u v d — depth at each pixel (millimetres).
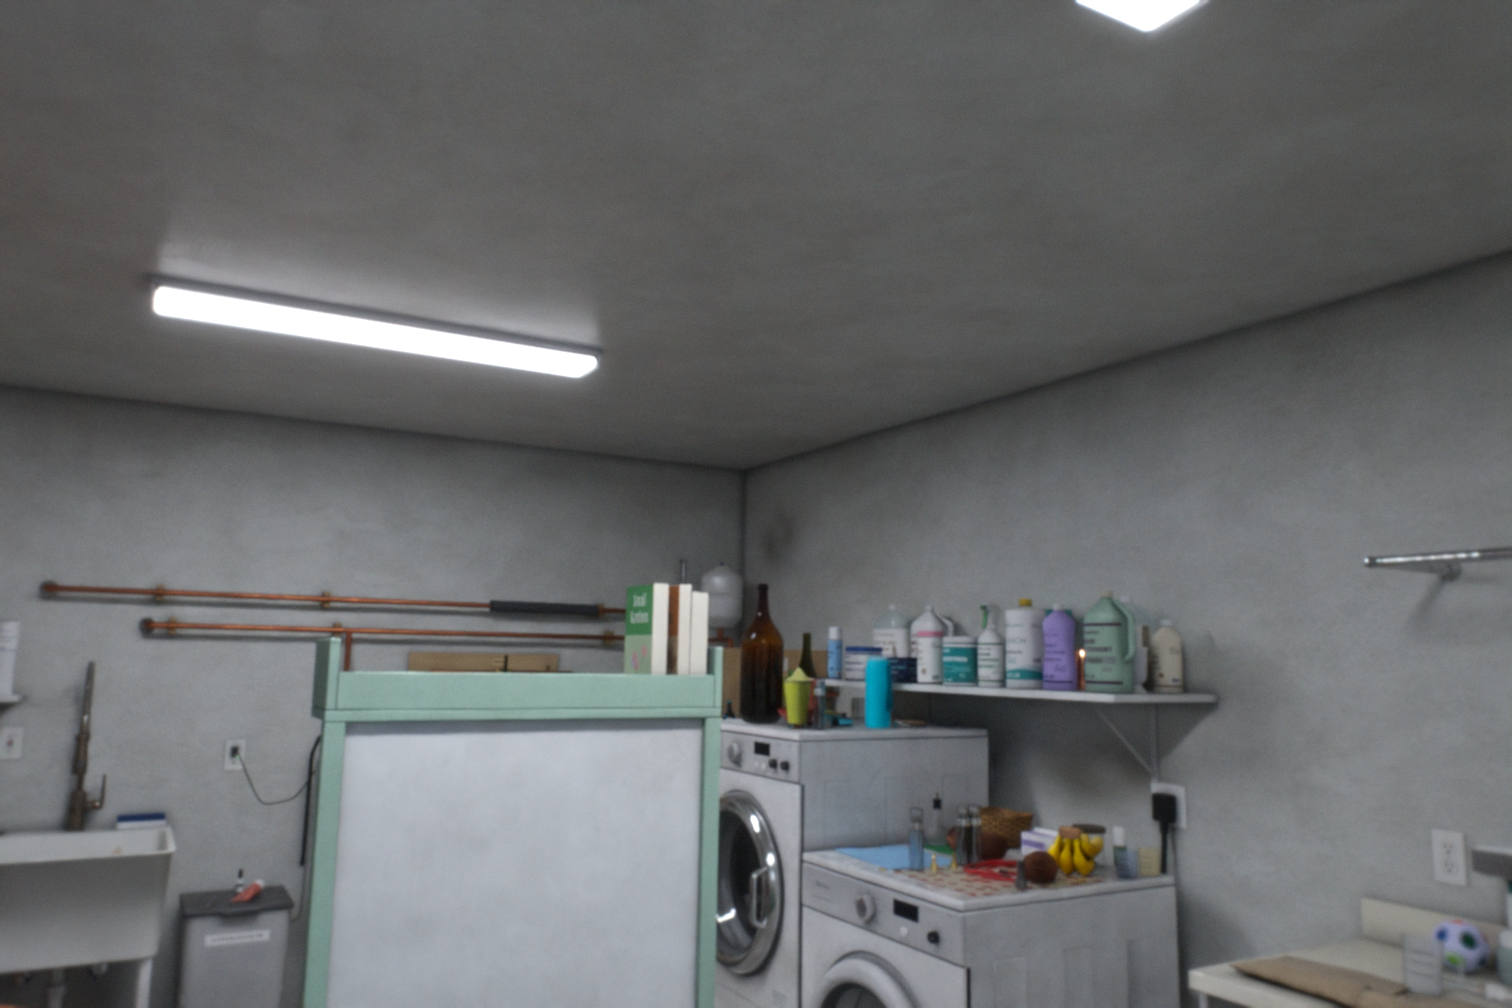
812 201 2174
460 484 4628
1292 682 2722
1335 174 2011
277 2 1538
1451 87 1703
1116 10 1426
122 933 3342
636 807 1486
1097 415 3365
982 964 2477
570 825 1437
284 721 4181
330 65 1702
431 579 4521
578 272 2605
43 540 3862
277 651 4198
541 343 3163
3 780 3723
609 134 1910
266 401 4036
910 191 2119
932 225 2282
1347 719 2591
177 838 3960
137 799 3911
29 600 3820
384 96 1794
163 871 3415
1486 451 2373
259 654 4165
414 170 2068
